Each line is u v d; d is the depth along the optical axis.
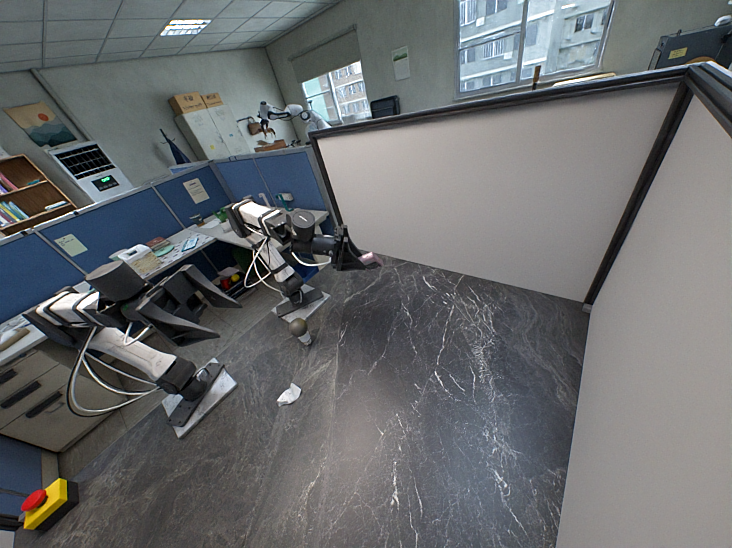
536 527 0.409
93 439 1.606
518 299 0.788
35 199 3.339
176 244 2.066
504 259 0.797
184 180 2.310
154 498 0.575
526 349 0.653
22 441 1.431
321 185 1.754
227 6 3.046
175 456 0.643
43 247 1.728
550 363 0.611
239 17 3.476
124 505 0.577
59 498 0.572
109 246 1.999
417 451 0.532
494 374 0.622
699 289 0.228
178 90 4.305
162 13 2.764
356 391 0.671
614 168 0.511
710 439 0.164
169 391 0.682
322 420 0.631
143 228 2.147
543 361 0.619
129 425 1.629
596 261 0.638
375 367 0.715
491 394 0.587
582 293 0.710
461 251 0.882
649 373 0.272
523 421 0.530
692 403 0.192
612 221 0.567
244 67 5.054
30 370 1.373
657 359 0.264
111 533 0.538
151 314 0.380
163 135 4.106
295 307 0.977
